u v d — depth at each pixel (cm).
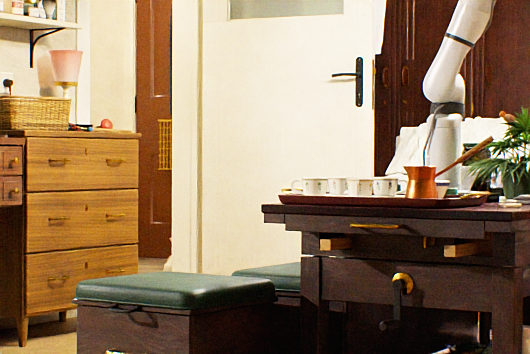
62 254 478.5
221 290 280.1
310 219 282.2
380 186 291.4
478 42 663.9
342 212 277.3
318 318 294.3
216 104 627.7
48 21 503.9
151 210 858.3
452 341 354.8
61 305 478.5
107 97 874.6
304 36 606.3
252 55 618.6
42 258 469.0
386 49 692.5
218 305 278.5
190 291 273.3
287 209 284.7
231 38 623.5
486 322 323.6
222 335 282.2
